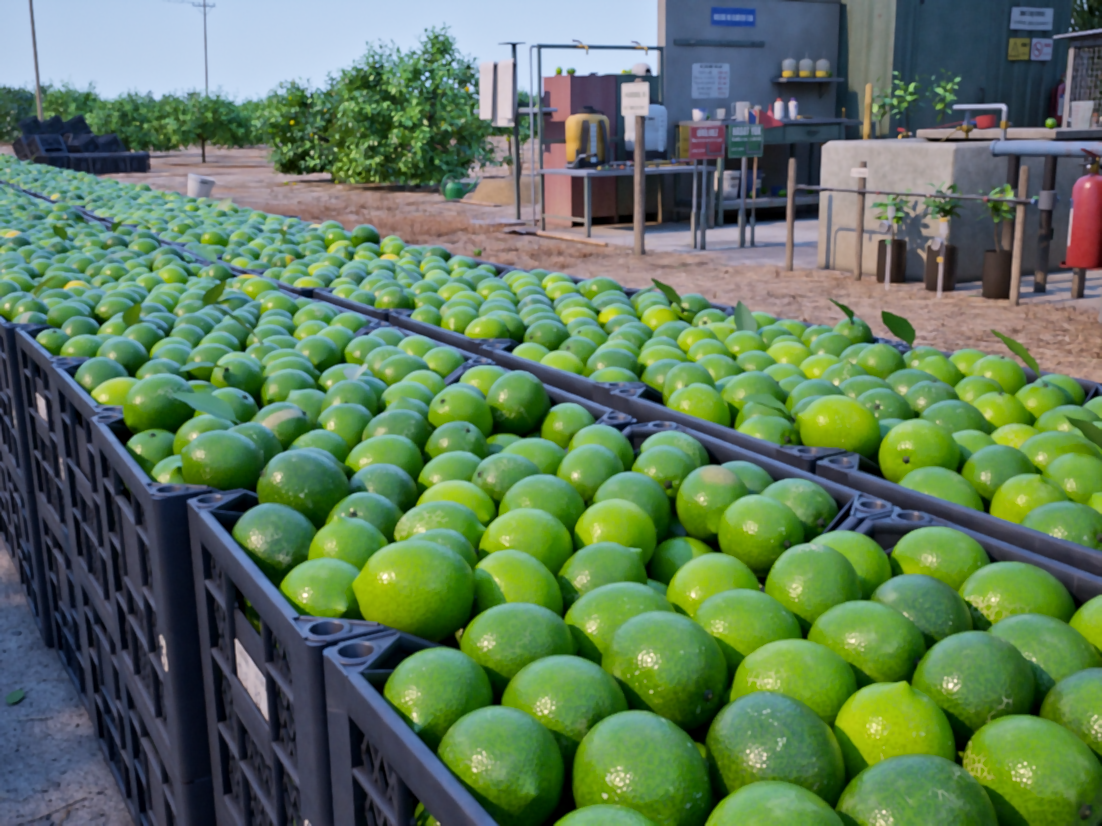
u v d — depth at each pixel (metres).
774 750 0.622
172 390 1.344
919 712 0.656
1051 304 5.738
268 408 1.304
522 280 2.359
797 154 11.126
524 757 0.624
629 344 1.693
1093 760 0.626
